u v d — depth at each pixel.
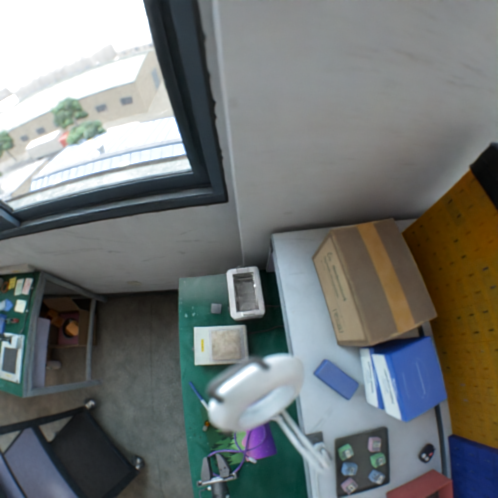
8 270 0.889
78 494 0.480
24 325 0.815
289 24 0.187
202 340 0.741
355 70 0.242
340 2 0.159
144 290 1.561
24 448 0.542
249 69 0.241
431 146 0.377
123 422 1.169
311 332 0.497
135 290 1.543
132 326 1.548
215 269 1.265
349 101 0.291
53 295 1.492
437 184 0.514
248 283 0.836
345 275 0.403
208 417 0.647
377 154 0.404
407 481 0.275
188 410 0.660
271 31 0.195
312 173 0.450
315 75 0.252
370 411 0.388
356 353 0.463
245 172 0.429
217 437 0.608
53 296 1.487
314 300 0.536
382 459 0.314
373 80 0.254
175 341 1.498
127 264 1.058
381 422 0.370
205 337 0.748
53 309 1.343
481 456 0.202
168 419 1.207
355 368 0.445
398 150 0.392
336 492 0.286
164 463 1.033
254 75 0.249
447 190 0.547
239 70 0.241
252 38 0.202
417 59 0.211
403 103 0.286
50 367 1.227
